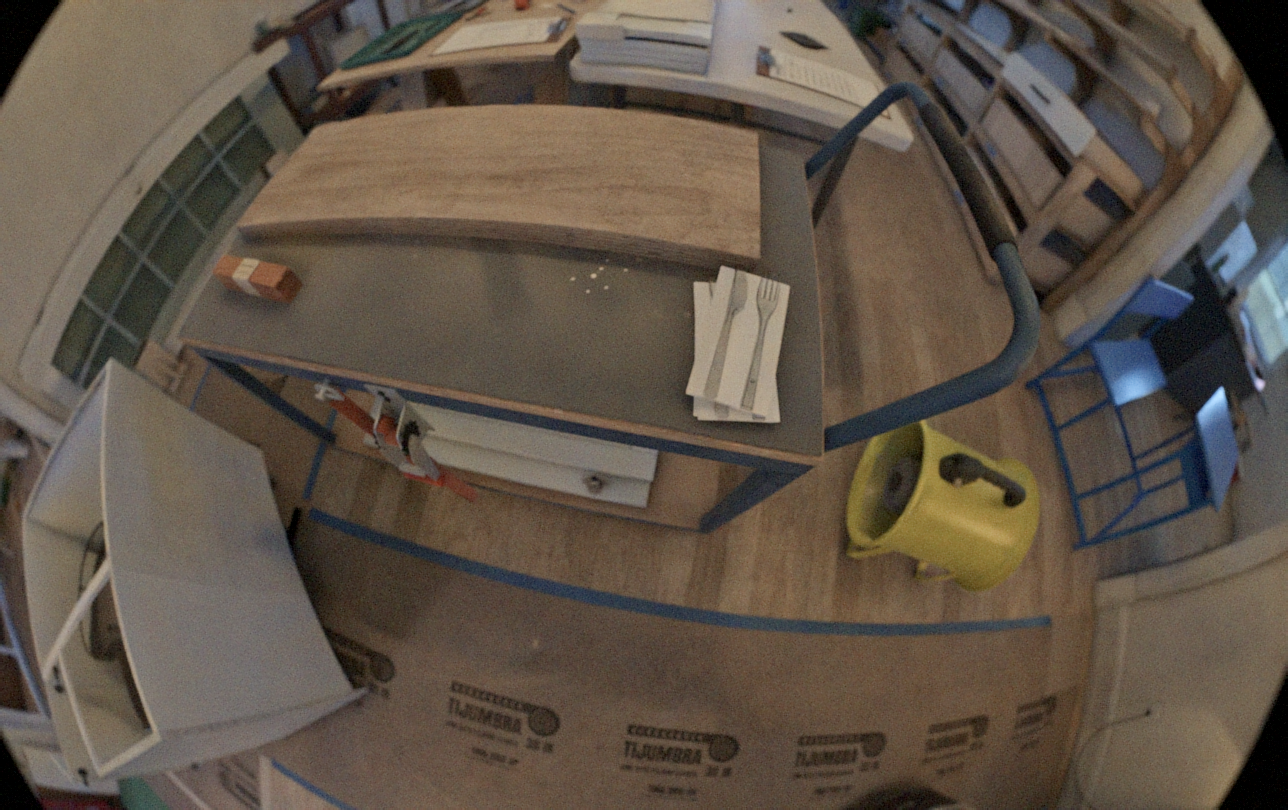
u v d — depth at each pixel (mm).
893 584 1049
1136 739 417
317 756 777
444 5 922
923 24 1898
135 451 471
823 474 1172
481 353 438
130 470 439
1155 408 1374
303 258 495
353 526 1061
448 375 427
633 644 989
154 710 243
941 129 326
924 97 359
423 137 545
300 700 607
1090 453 1228
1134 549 1039
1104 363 902
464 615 995
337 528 1055
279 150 1464
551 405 419
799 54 792
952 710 883
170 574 449
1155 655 529
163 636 354
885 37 2513
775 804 809
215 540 638
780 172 579
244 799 633
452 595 1013
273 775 712
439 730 867
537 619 1004
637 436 440
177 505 555
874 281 1469
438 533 1073
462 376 427
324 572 1003
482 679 934
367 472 1125
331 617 956
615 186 491
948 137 317
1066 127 811
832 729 893
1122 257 965
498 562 1054
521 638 982
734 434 413
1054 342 1451
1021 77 976
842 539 1100
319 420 1178
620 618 1014
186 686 343
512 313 458
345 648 927
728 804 815
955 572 864
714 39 785
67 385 664
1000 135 1284
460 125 555
